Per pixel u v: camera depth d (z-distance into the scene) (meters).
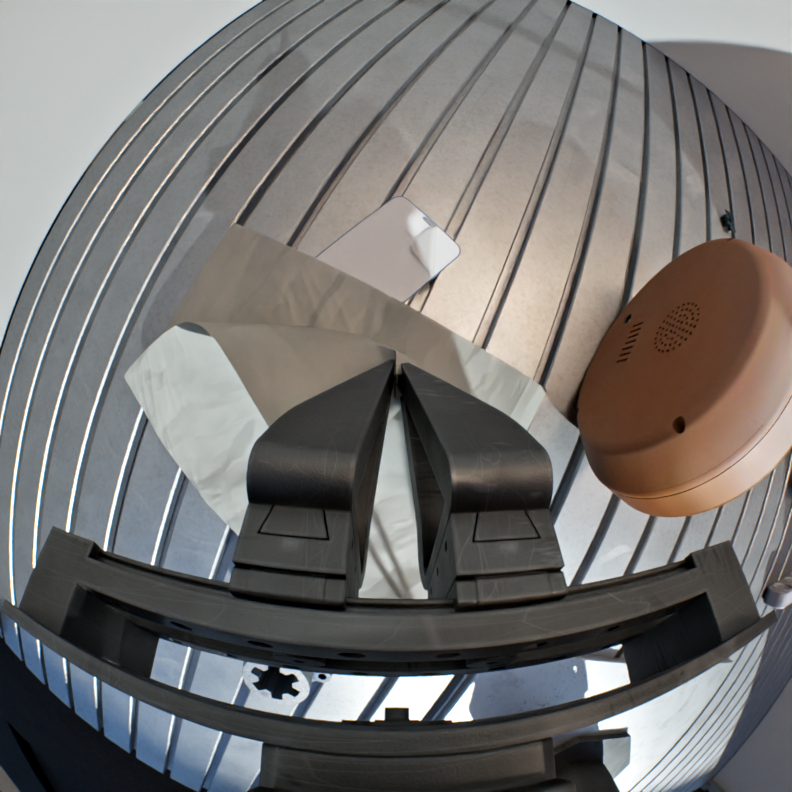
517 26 0.273
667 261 0.253
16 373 0.214
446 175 0.246
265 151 0.240
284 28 0.255
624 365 0.189
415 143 0.247
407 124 0.248
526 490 0.060
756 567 0.244
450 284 0.239
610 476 0.166
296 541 0.055
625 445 0.147
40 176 0.177
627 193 0.256
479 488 0.060
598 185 0.264
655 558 0.234
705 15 0.159
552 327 0.242
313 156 0.242
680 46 0.258
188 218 0.239
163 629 0.058
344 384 0.098
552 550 0.055
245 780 0.195
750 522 0.242
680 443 0.118
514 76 0.261
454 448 0.065
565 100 0.264
